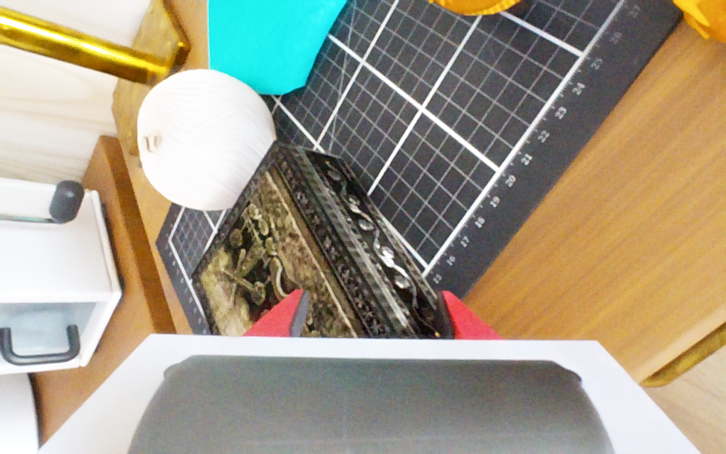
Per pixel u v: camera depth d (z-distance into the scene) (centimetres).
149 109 25.1
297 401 5.1
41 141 51.0
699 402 82.0
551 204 17.3
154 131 25.4
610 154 16.0
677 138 14.6
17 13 35.2
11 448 56.1
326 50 26.2
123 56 41.0
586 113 16.3
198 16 38.4
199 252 33.9
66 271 40.6
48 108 48.8
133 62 41.7
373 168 23.0
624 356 15.2
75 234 44.0
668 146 14.8
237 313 22.1
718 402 80.1
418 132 21.3
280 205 20.4
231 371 5.6
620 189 15.7
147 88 41.3
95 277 42.0
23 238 40.3
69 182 40.1
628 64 15.5
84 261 42.5
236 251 22.7
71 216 40.9
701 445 81.1
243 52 30.9
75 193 39.7
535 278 17.4
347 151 24.3
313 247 18.8
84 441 6.8
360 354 9.4
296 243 19.5
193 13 39.1
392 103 22.5
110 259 44.4
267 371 5.6
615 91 15.7
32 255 39.7
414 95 21.6
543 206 17.5
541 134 17.4
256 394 5.2
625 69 15.5
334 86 25.4
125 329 43.1
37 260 39.6
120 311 44.3
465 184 19.4
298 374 5.5
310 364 5.8
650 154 15.1
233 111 24.4
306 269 19.0
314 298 18.5
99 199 51.1
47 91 47.5
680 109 14.6
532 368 5.7
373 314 16.5
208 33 36.5
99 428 7.1
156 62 40.5
